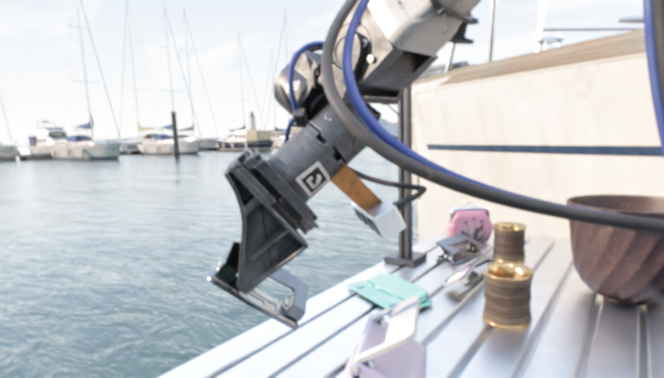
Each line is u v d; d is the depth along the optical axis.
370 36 0.332
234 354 0.448
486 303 0.509
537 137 1.462
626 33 1.105
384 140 0.206
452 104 1.873
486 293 0.505
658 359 0.413
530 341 0.465
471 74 1.688
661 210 0.591
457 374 0.419
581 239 0.556
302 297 0.425
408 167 0.192
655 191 1.160
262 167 0.363
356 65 0.339
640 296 0.518
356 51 0.335
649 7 0.199
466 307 0.551
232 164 0.350
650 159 1.142
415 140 2.297
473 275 0.674
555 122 1.373
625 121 1.165
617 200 0.626
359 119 0.383
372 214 0.395
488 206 1.831
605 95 1.192
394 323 0.375
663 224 0.193
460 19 0.318
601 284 0.541
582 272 0.568
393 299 0.570
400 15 0.311
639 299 0.521
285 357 0.439
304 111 0.411
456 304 0.562
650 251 0.494
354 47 0.338
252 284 0.388
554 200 1.483
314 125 0.388
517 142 1.556
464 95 1.756
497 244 0.742
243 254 0.379
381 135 0.206
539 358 0.422
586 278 0.562
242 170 0.350
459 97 1.799
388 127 2.523
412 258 0.737
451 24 0.323
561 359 0.418
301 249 0.371
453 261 0.730
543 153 1.459
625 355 0.422
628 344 0.444
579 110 1.278
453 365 0.414
